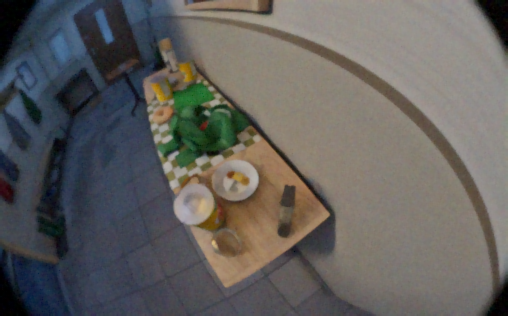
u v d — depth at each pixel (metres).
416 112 0.111
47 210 0.844
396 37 0.084
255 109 0.451
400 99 0.122
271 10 0.185
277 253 0.305
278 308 0.791
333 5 0.112
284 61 0.246
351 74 0.161
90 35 1.263
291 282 0.888
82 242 0.891
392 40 0.090
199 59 0.637
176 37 0.796
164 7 0.658
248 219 0.344
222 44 0.384
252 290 0.865
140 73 2.527
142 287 0.803
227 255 0.303
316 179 0.368
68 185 1.206
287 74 0.261
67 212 1.022
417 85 0.095
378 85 0.138
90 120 1.855
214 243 0.285
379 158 0.188
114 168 1.344
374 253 0.278
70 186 1.201
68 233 0.897
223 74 0.504
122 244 0.963
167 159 0.423
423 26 0.051
